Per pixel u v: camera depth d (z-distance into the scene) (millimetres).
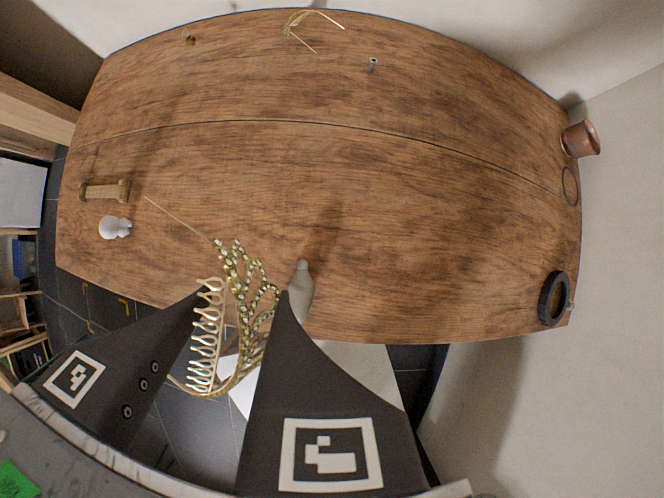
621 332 162
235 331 646
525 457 267
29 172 729
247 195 302
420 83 296
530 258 311
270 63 292
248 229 304
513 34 200
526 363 445
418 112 298
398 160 302
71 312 1027
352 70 294
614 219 210
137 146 294
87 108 283
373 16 287
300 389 50
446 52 292
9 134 461
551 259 312
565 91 249
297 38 289
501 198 306
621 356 147
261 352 100
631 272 162
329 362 61
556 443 206
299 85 295
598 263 256
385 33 290
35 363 809
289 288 281
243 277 90
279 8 289
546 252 311
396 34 290
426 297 311
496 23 197
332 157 301
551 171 304
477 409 589
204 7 248
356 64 293
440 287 310
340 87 296
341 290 309
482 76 294
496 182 304
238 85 293
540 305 307
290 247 305
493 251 309
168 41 281
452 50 291
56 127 315
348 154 301
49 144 851
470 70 294
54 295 1018
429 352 1057
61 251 299
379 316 311
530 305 315
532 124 299
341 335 311
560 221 309
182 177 299
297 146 299
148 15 214
